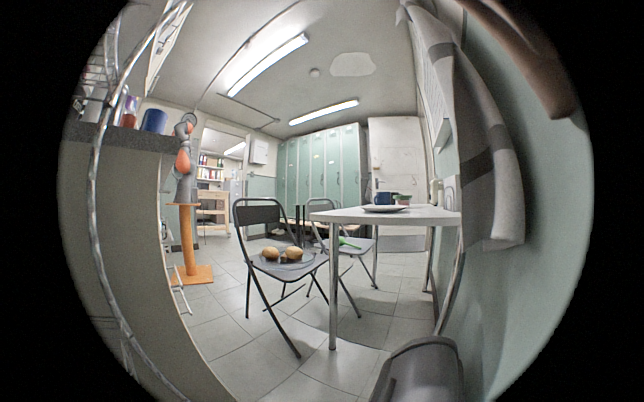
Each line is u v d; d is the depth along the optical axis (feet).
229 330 1.831
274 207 3.367
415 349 0.638
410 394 0.261
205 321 1.823
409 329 1.956
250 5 1.727
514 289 0.343
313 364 1.409
